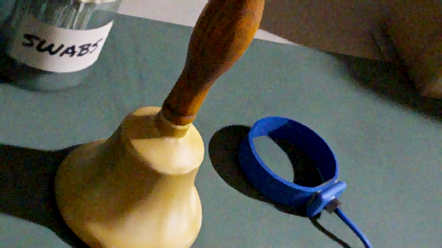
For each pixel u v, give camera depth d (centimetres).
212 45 34.9
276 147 52.4
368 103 60.6
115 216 40.1
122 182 39.6
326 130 56.0
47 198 41.7
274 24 63.1
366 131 58.0
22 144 43.5
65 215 40.7
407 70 66.4
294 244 47.1
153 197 39.8
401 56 67.1
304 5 67.1
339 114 58.0
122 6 56.2
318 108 57.4
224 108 52.9
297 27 64.2
